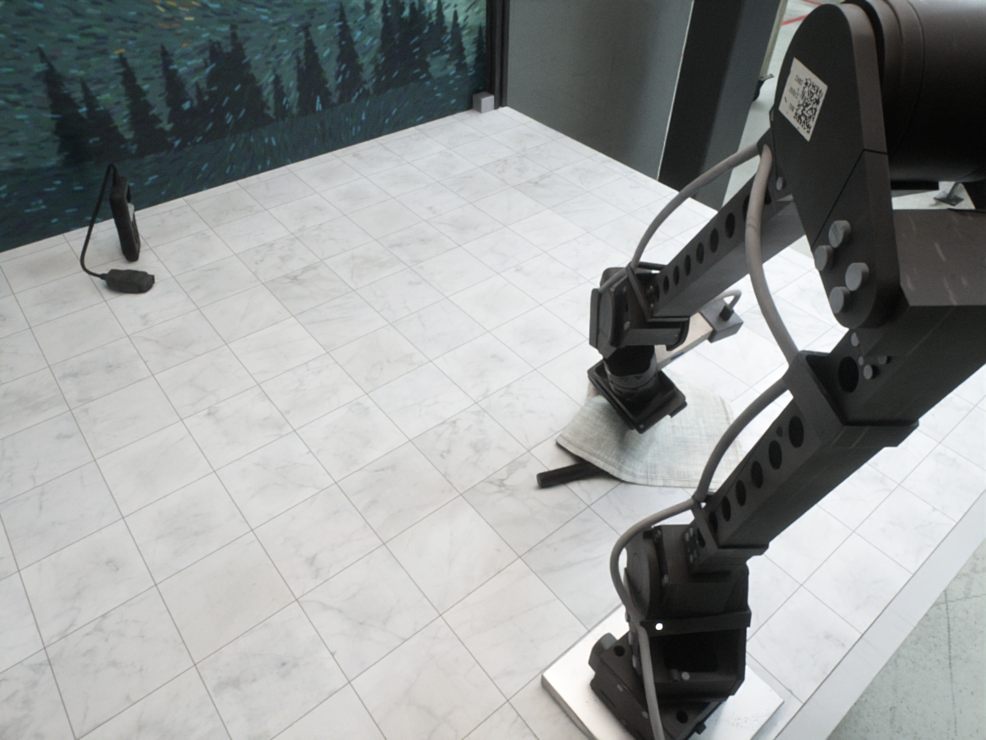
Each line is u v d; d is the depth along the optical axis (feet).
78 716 2.017
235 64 4.035
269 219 4.098
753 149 1.163
